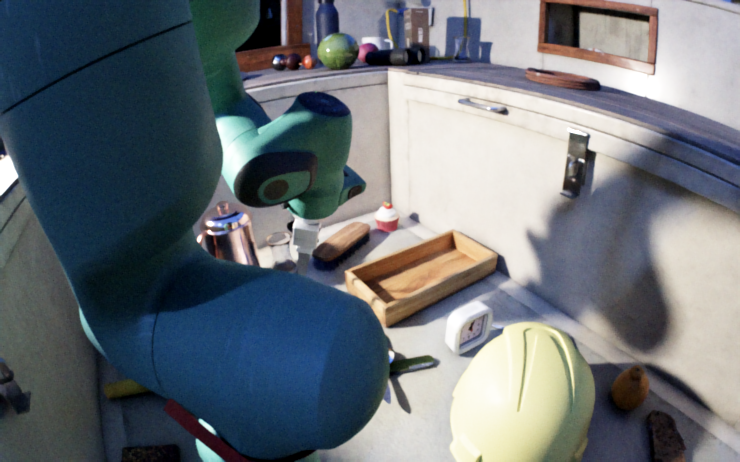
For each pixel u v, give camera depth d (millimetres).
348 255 967
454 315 641
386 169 1149
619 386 497
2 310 300
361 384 192
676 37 676
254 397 180
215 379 185
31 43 79
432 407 569
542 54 1084
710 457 358
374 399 202
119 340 198
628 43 963
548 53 1057
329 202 563
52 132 100
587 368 428
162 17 115
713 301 430
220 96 456
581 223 650
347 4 1484
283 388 179
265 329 189
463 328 653
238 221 752
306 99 463
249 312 195
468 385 467
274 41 3812
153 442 491
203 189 162
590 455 444
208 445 230
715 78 615
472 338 680
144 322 203
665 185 476
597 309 660
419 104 948
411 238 1033
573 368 408
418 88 904
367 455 498
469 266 815
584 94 669
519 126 689
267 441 198
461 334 641
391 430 536
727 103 606
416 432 529
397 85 997
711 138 437
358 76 975
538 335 460
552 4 1016
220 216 745
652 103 694
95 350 650
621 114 505
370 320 215
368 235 1035
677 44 682
